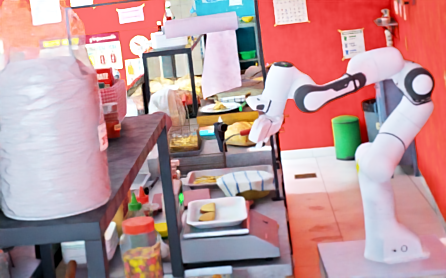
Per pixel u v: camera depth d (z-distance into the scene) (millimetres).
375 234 3069
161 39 5368
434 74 5254
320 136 8191
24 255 2744
